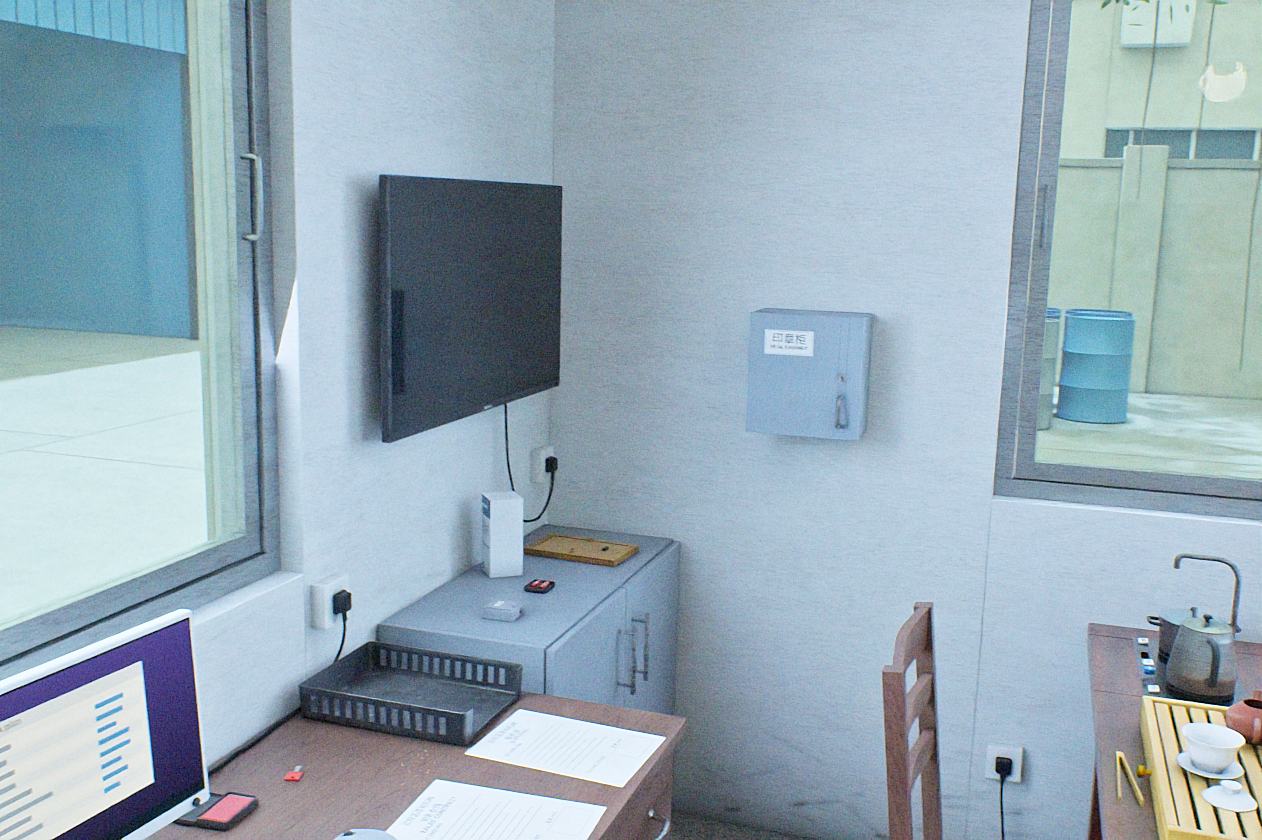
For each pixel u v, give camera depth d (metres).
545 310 3.134
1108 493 3.006
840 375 2.961
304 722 2.241
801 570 3.240
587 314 3.324
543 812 1.928
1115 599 2.991
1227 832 1.869
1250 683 2.625
